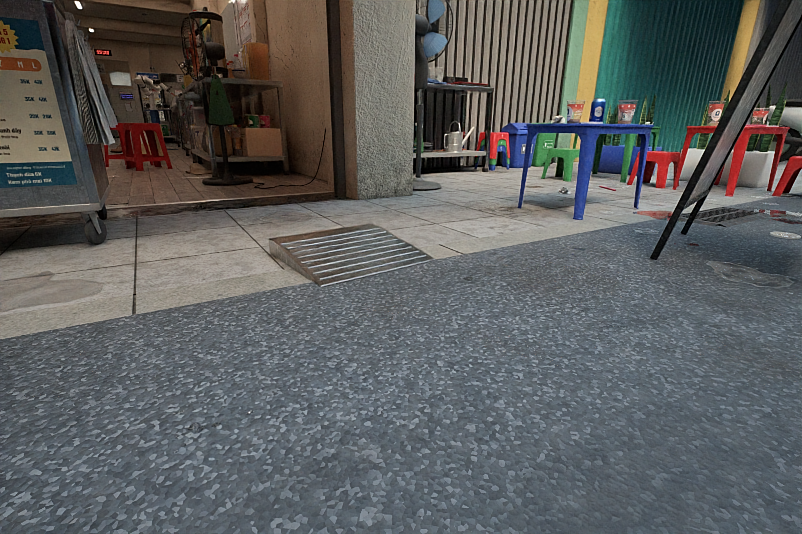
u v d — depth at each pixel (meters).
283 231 1.766
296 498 0.497
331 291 1.125
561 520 0.472
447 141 4.054
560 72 5.077
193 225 1.861
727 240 1.677
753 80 1.247
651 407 0.665
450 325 0.936
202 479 0.523
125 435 0.596
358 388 0.708
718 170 1.630
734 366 0.782
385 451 0.571
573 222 1.979
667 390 0.709
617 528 0.463
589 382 0.730
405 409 0.656
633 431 0.612
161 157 4.240
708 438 0.599
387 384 0.719
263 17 4.091
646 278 1.242
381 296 1.094
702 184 1.463
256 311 1.000
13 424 0.616
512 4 4.425
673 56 6.020
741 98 1.183
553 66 5.003
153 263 1.343
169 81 12.678
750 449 0.579
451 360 0.795
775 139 5.342
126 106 16.327
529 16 4.616
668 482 0.524
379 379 0.734
